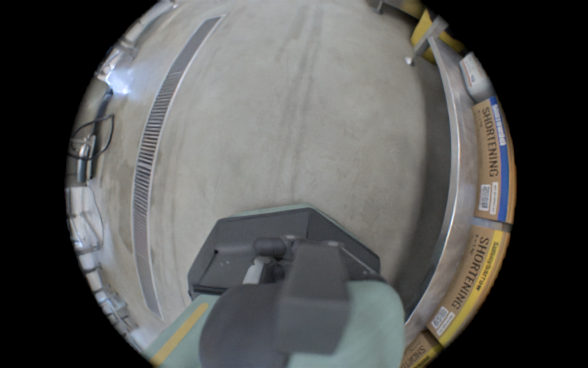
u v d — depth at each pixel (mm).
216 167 558
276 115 545
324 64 534
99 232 642
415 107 509
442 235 288
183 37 586
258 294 52
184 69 585
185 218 567
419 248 508
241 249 294
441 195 501
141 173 588
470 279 185
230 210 554
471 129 257
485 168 221
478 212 239
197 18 585
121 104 619
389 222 519
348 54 527
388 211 520
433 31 231
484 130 209
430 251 503
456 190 268
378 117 522
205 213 561
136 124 596
